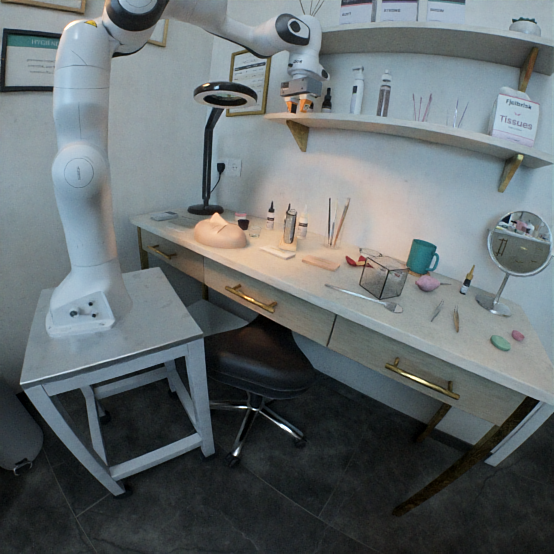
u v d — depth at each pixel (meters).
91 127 0.373
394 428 0.996
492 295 0.643
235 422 0.988
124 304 0.536
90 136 0.388
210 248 0.719
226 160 1.164
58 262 0.837
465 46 0.427
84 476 0.633
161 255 0.952
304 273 0.628
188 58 0.927
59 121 0.325
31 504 0.465
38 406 0.339
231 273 0.724
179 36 0.835
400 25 0.447
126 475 0.563
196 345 0.529
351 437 0.957
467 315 0.512
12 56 0.404
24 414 0.630
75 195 0.333
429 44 0.487
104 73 0.320
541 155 0.374
